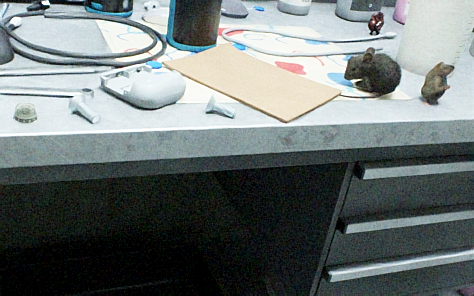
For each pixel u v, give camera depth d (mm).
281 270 1015
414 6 888
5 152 560
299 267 951
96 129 588
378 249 928
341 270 905
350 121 705
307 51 930
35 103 620
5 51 701
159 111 648
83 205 1346
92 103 641
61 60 717
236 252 1529
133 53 785
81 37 831
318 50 943
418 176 869
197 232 1520
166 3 1068
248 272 1464
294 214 959
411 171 833
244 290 1402
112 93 666
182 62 782
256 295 1393
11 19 817
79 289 1300
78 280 1285
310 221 909
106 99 656
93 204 1355
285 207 988
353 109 741
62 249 1391
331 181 845
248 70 796
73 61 717
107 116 618
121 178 1345
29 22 855
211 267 1459
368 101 774
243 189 1158
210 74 760
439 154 860
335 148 715
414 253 976
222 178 1266
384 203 873
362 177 802
